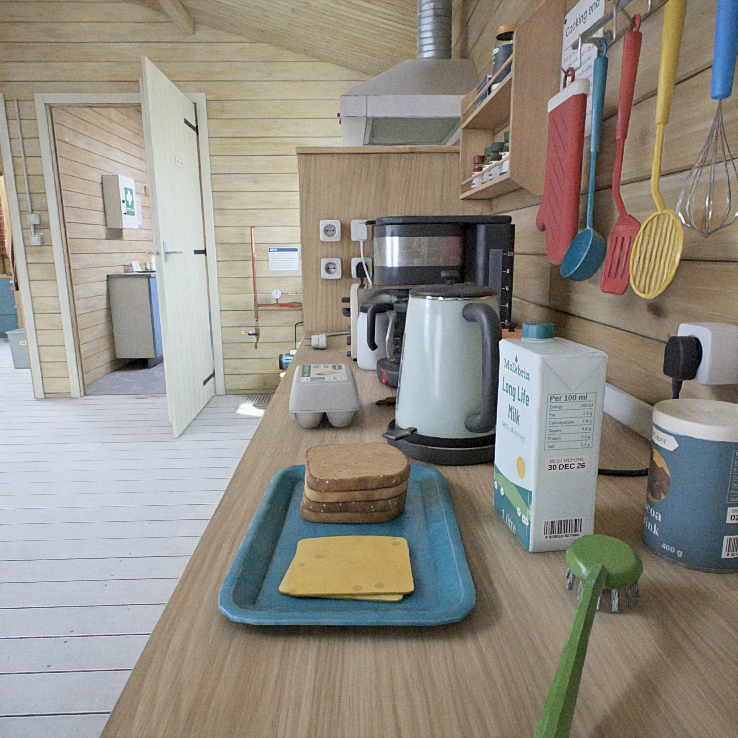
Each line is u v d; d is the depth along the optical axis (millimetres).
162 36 3627
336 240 1816
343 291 1891
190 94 3692
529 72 1146
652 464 511
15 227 3829
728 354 627
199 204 3793
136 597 1734
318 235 1851
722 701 345
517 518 534
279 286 3984
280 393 1092
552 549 514
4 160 3739
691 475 473
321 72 3702
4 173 3769
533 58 1141
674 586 462
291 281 3979
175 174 3246
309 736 324
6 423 3507
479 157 1644
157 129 2940
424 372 731
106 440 3172
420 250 1041
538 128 1169
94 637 1557
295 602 440
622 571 421
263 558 494
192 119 3656
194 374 3573
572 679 324
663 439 492
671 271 643
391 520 570
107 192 4835
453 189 1834
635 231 746
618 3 801
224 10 3273
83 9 3580
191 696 353
